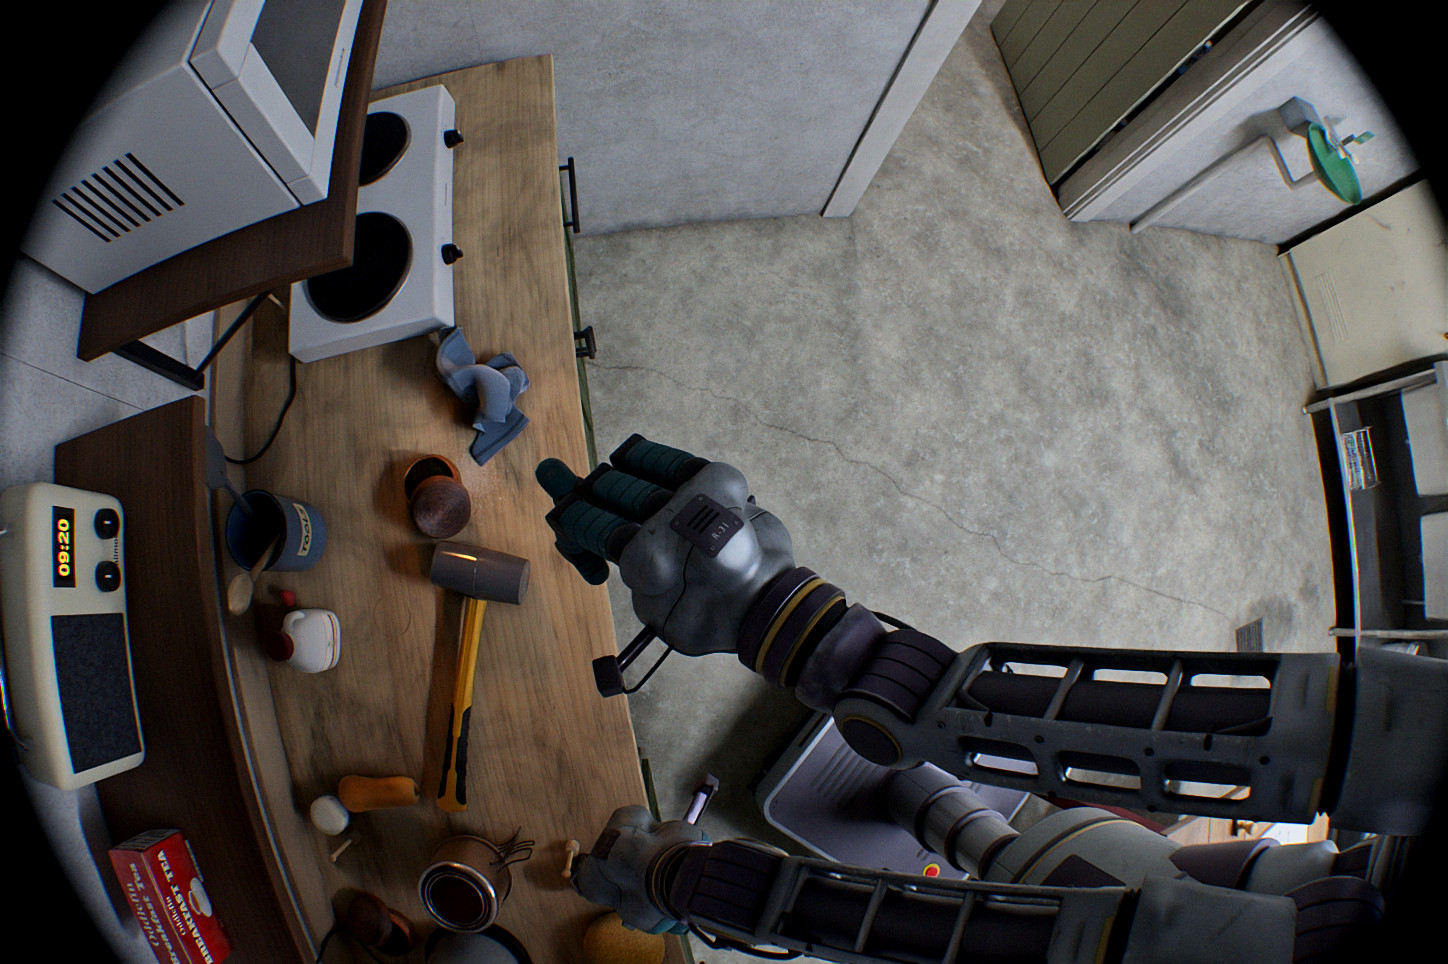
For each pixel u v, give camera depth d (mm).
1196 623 2102
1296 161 1557
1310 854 489
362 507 933
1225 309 2264
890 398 2007
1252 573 2165
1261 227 2182
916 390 2020
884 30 1151
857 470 1973
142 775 439
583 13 994
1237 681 2116
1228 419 2206
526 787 929
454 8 885
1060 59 1864
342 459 935
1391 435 2149
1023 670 1990
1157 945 264
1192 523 2133
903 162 2099
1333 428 2331
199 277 519
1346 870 423
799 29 1137
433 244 908
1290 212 1990
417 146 916
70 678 335
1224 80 1214
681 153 1572
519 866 915
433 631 933
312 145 482
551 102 1028
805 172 1757
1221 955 240
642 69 1206
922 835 1387
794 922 421
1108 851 772
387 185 904
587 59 1136
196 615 469
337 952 806
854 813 1602
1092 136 1835
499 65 1023
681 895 515
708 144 1550
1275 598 2178
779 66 1261
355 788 844
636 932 874
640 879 573
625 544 472
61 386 462
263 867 454
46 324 423
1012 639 1993
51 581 328
